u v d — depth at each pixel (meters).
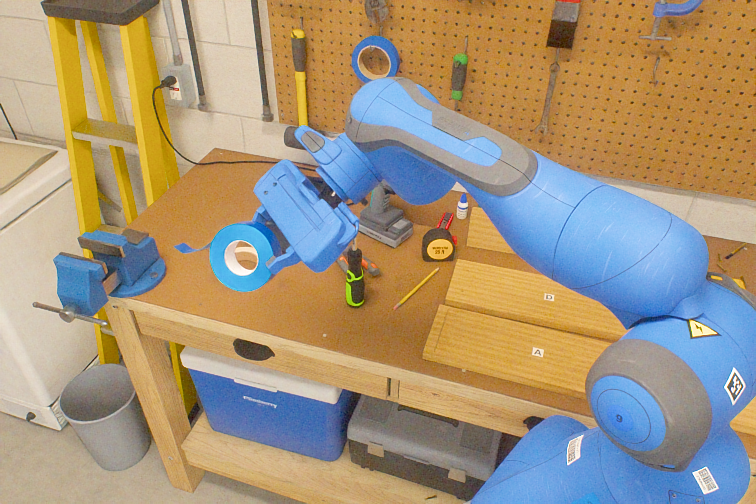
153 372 1.525
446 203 1.570
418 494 1.624
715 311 0.530
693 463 0.532
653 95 1.292
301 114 1.555
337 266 1.364
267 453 1.718
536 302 1.248
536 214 0.575
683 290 0.512
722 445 0.539
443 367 1.133
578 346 1.152
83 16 1.473
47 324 1.869
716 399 0.480
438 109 0.646
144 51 1.538
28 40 1.782
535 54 1.319
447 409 1.237
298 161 1.734
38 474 1.929
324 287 1.308
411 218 1.515
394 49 1.372
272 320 1.227
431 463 1.554
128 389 1.961
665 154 1.360
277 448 1.731
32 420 2.041
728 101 1.252
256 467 1.683
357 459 1.671
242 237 0.829
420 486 1.642
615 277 0.527
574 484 0.641
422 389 1.224
